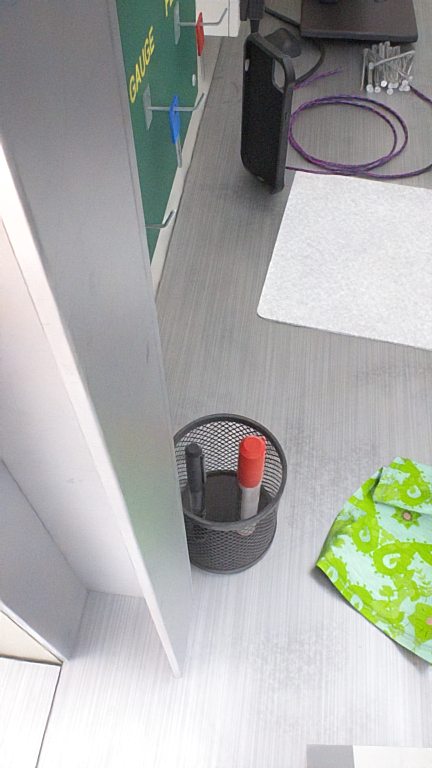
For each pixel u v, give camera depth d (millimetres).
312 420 526
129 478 167
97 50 103
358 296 603
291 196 690
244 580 449
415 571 449
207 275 625
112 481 153
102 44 105
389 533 465
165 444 226
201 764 384
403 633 422
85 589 441
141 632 428
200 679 411
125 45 355
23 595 317
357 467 501
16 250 89
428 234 654
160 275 632
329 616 434
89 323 115
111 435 142
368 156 736
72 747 389
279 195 696
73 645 424
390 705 402
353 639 425
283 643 424
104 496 291
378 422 525
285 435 518
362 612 434
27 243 87
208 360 563
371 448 511
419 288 609
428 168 719
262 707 402
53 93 86
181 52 523
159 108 420
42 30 80
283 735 393
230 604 439
